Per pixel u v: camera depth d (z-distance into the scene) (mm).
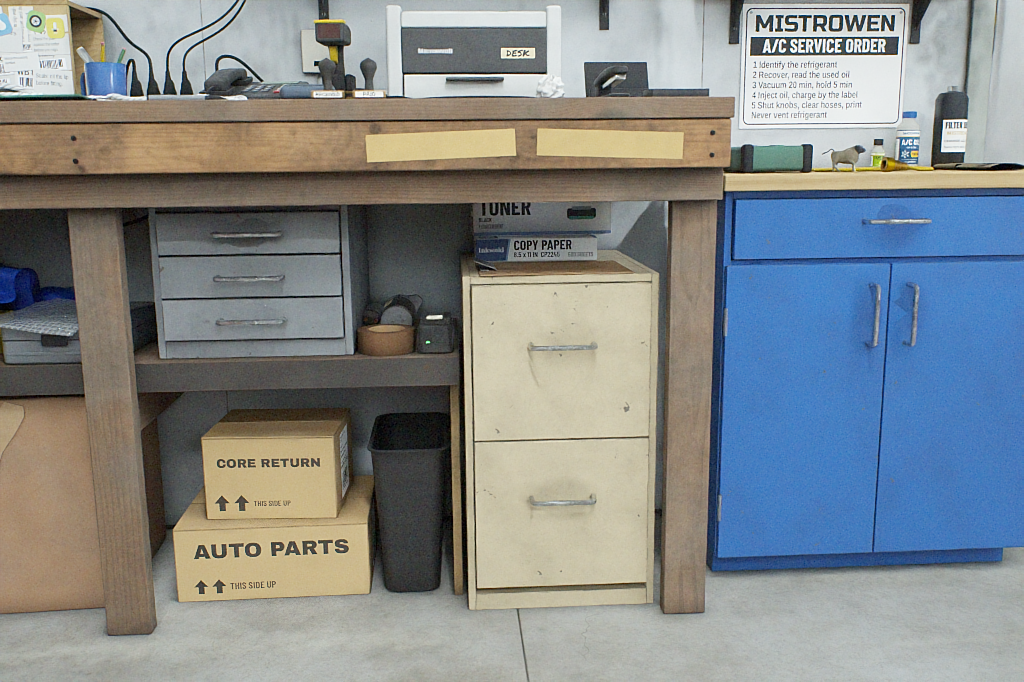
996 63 4418
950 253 2061
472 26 1961
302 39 2299
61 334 1925
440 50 1965
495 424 1967
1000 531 2186
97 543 2054
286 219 1933
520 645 1906
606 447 1991
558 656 1863
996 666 1810
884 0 2383
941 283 2068
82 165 1709
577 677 1787
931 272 2062
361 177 1781
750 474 2122
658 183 1817
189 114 1700
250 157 1724
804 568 2248
